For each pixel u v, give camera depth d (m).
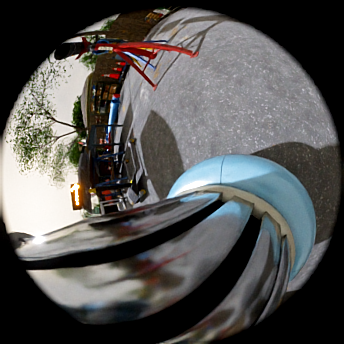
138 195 1.067
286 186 0.066
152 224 0.067
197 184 0.190
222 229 0.059
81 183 0.746
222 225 0.063
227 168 0.140
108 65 1.876
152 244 0.069
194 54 0.276
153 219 0.074
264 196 0.090
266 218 0.065
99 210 2.341
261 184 0.096
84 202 0.740
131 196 1.211
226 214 0.076
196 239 0.052
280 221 0.058
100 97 3.116
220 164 0.153
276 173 0.081
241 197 0.106
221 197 0.128
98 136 6.273
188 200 0.114
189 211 0.087
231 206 0.088
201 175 0.183
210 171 0.167
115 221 0.070
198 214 0.097
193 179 0.200
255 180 0.103
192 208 0.089
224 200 0.127
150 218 0.076
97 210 2.301
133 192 1.081
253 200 0.092
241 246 0.059
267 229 0.052
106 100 3.481
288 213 0.057
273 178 0.082
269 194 0.085
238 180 0.124
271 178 0.085
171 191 0.275
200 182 0.183
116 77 2.535
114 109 2.568
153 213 0.086
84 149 0.921
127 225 0.065
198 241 0.050
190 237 0.053
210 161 0.176
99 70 1.887
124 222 0.069
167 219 0.073
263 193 0.092
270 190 0.084
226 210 0.082
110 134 2.083
